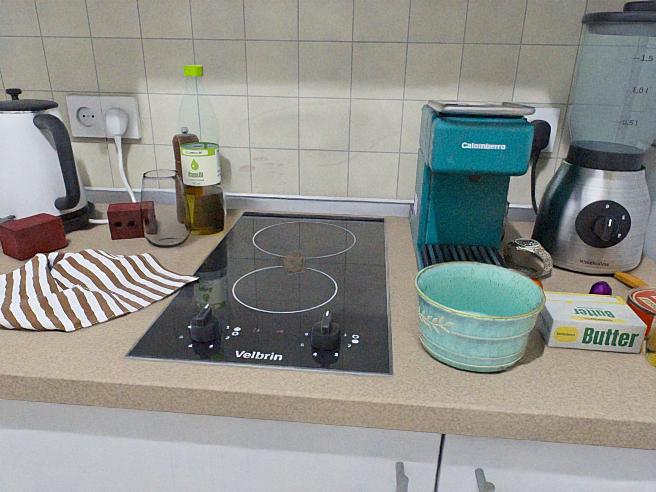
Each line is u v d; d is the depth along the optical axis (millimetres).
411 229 881
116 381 505
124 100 977
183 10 915
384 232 910
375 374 514
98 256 711
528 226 967
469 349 508
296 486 562
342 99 949
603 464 510
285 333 582
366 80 932
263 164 1011
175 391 502
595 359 551
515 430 481
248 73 947
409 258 810
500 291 594
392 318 628
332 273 739
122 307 630
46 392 518
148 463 570
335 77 935
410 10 880
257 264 765
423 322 543
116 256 767
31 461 586
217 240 871
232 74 950
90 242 853
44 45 962
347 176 1004
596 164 723
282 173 1014
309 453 541
